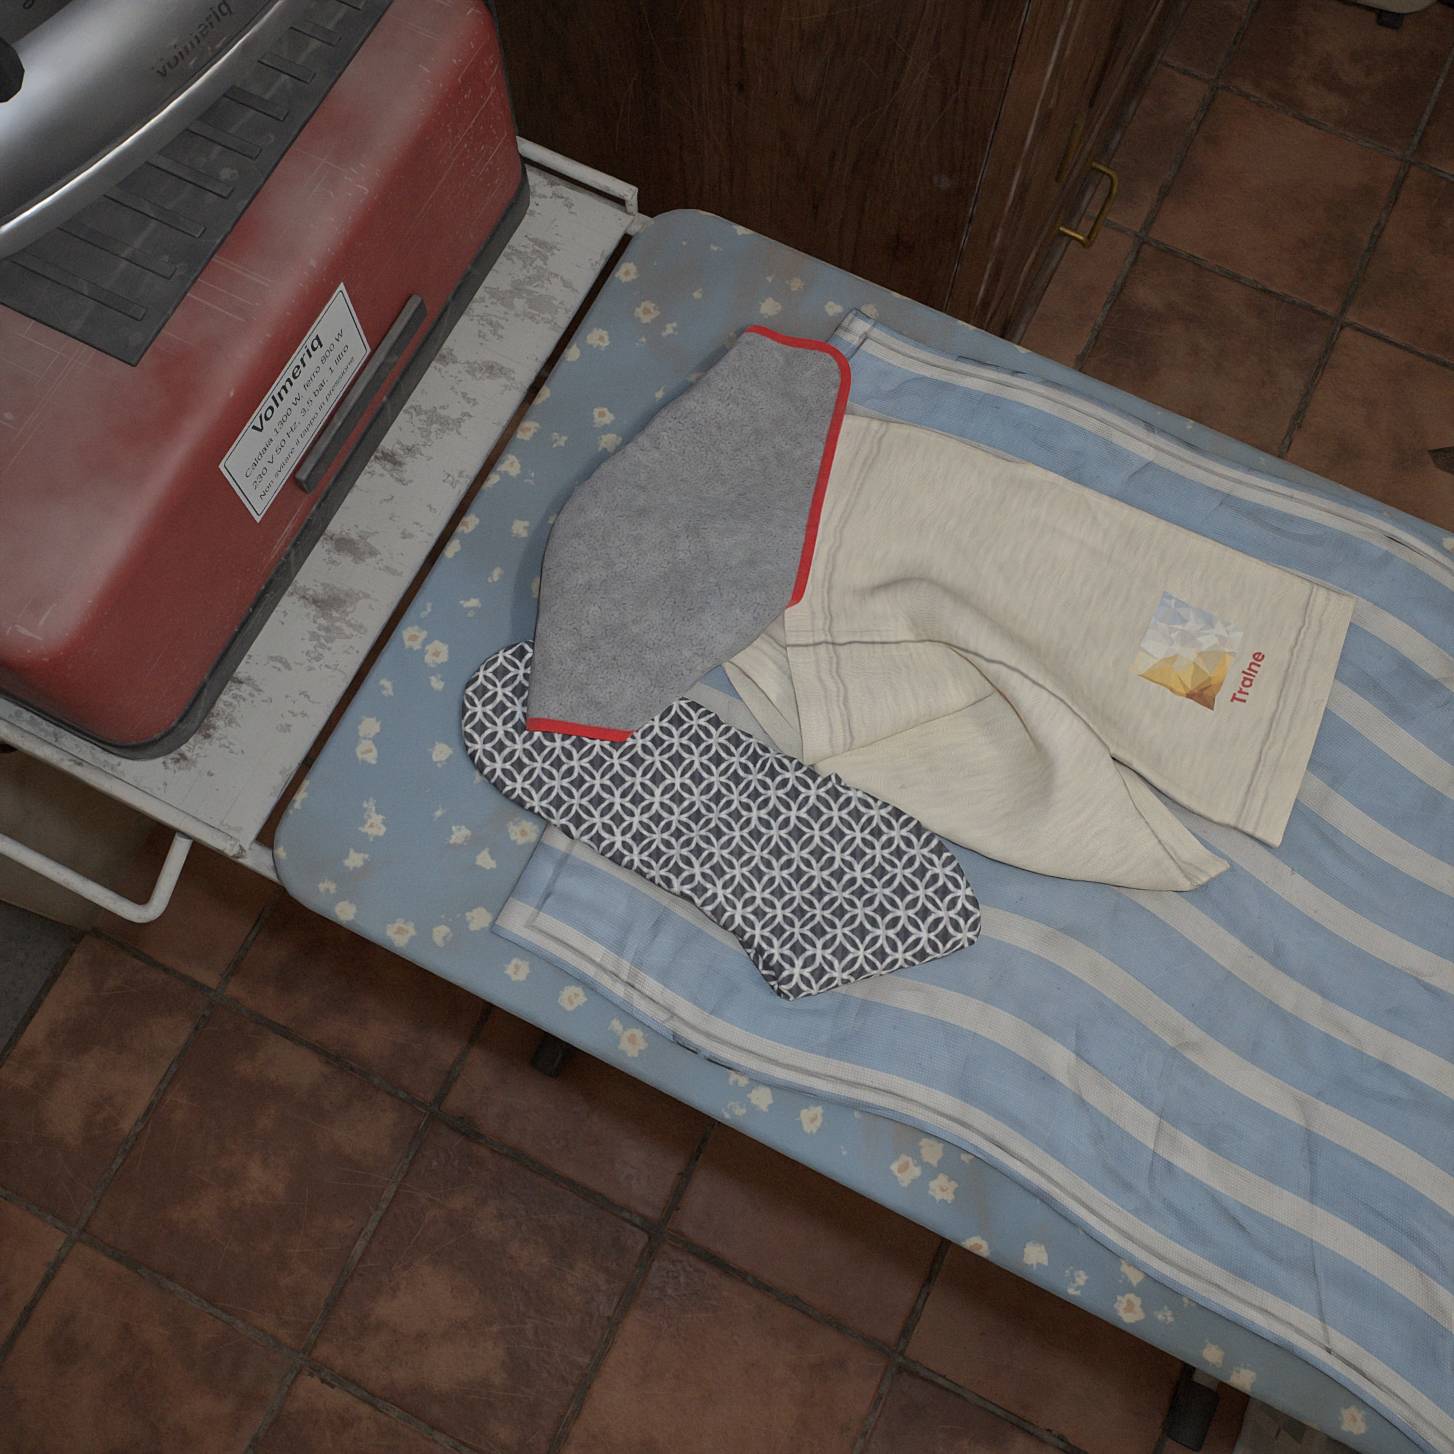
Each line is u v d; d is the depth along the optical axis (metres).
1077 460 0.662
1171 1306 0.557
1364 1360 0.551
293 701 0.643
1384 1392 0.547
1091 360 1.673
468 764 0.618
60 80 0.514
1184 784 0.609
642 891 0.601
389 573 0.662
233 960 1.462
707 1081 0.580
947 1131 0.574
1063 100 0.950
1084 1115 0.576
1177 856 0.603
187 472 0.533
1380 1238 0.564
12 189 0.524
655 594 0.618
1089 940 0.598
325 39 0.575
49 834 1.311
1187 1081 0.581
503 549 0.648
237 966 1.461
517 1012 0.589
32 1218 1.386
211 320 0.543
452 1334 1.358
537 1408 1.340
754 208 1.108
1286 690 0.626
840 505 0.648
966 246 1.032
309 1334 1.360
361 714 0.624
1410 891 0.605
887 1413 1.342
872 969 0.579
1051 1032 0.586
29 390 0.533
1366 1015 0.590
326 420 0.609
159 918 1.471
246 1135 1.409
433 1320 1.362
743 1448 1.332
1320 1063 0.584
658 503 0.636
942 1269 1.380
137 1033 1.437
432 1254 1.379
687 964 0.592
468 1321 1.362
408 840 0.608
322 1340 1.356
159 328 0.539
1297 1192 0.569
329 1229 1.385
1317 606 0.638
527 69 1.085
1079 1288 0.559
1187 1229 0.564
